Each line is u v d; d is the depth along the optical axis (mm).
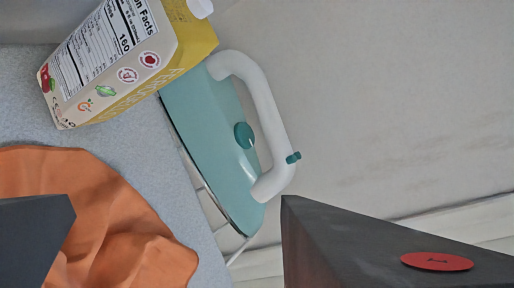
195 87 488
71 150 366
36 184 322
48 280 266
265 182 502
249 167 513
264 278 709
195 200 485
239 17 607
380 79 518
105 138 405
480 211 478
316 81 566
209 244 481
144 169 434
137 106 456
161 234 414
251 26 600
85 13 434
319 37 548
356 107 544
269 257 672
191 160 519
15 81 341
